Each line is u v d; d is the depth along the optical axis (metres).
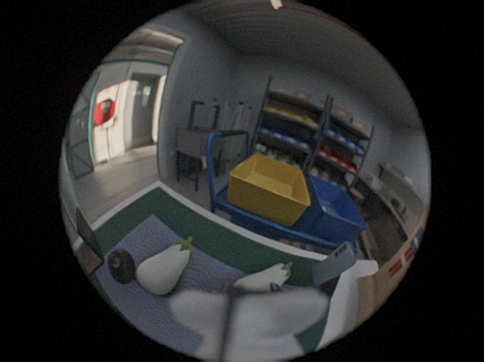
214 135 0.394
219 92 1.865
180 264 0.165
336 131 1.401
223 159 2.770
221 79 1.675
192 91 1.302
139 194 0.325
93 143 0.791
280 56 1.348
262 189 0.411
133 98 1.498
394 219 0.503
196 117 1.690
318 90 1.475
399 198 0.682
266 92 1.497
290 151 2.178
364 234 1.145
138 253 0.163
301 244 0.957
